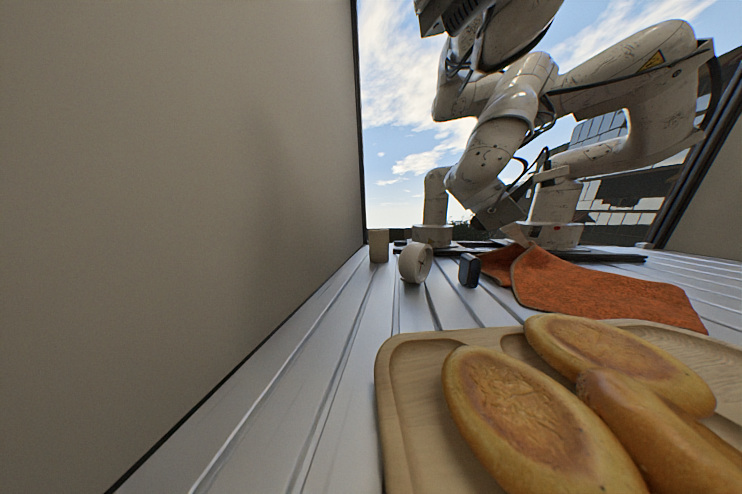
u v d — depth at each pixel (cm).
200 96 11.7
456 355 11.1
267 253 18.0
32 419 6.5
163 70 9.9
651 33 18.8
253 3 15.7
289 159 21.3
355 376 13.3
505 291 25.1
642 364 9.7
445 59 28.0
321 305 23.9
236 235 14.5
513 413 7.7
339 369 14.9
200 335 12.0
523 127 21.3
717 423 8.7
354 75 49.7
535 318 14.1
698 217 36.2
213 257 12.7
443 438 9.0
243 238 15.2
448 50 27.7
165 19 9.9
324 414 11.6
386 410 9.6
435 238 45.6
